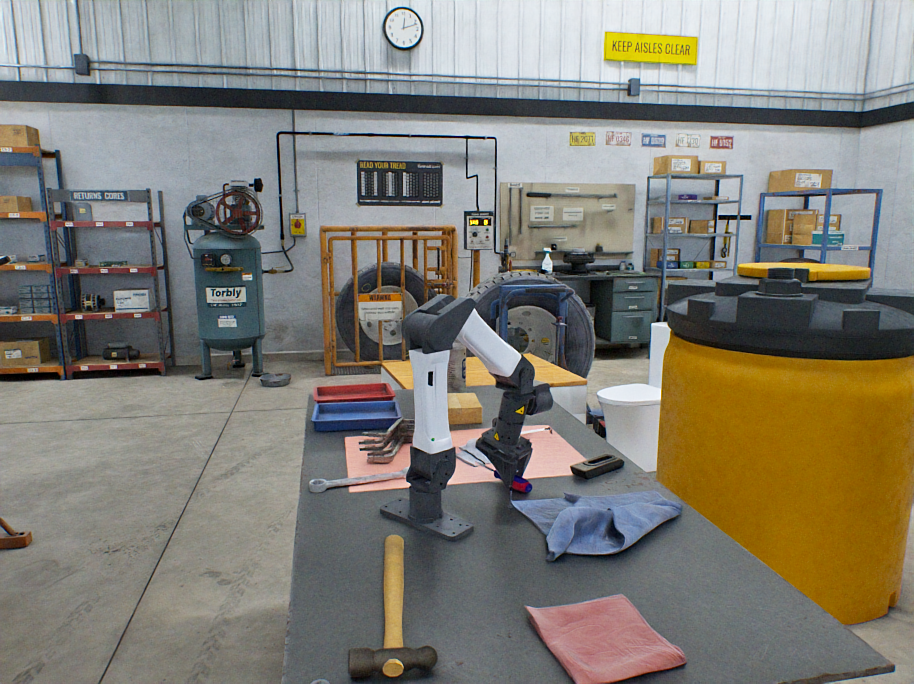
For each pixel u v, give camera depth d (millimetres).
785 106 7550
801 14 7393
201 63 6305
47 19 5999
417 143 6837
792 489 2310
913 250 7151
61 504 3411
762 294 2315
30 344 6092
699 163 7116
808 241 7106
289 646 910
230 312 6007
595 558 1149
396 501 1361
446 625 958
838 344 2199
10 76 6024
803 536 2327
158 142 6364
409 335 1230
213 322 6017
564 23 6892
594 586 1061
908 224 7201
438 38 6690
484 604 1011
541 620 953
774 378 2286
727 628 950
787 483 2313
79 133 6218
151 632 2343
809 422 2255
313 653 895
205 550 2933
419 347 1249
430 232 7029
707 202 7048
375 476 1496
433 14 6619
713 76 7325
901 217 7286
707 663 874
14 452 4185
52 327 6477
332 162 6708
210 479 3746
